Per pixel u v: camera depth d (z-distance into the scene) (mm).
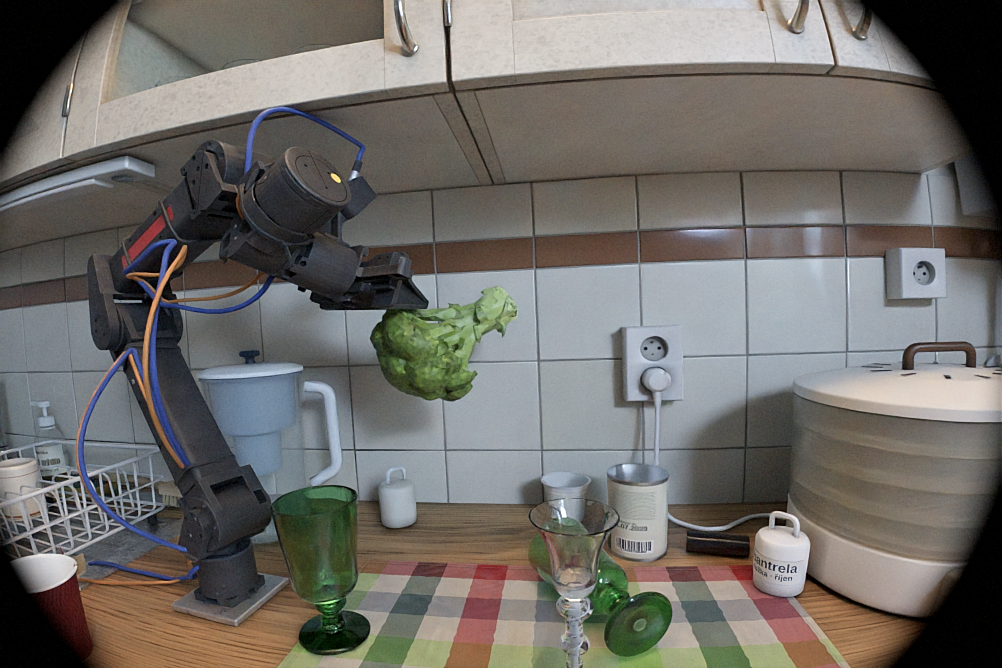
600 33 357
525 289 693
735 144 529
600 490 701
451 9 369
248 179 355
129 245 450
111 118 426
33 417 852
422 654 378
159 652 361
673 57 351
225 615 417
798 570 414
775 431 659
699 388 669
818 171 621
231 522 419
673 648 368
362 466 751
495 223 691
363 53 385
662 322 669
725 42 344
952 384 360
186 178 397
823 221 626
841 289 630
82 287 805
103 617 402
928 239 604
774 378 653
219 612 422
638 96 409
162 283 362
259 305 756
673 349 638
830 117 436
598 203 668
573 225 676
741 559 507
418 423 732
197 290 770
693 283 659
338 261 415
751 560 503
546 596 463
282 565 538
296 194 327
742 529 583
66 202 594
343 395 746
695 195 649
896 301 619
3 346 853
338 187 360
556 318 690
